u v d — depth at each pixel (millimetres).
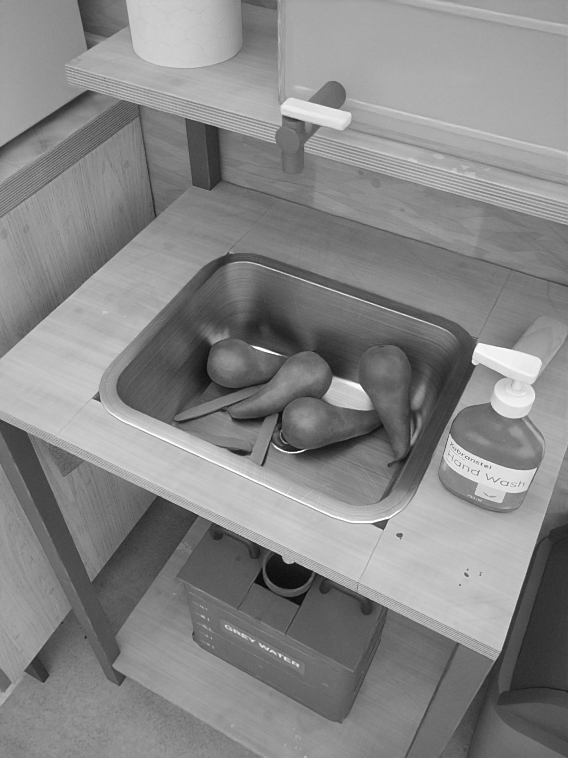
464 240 873
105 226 1004
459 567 600
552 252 827
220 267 860
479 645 563
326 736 1179
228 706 1209
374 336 841
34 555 1143
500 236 845
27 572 1142
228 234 908
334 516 629
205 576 1092
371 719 1197
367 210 912
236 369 848
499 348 542
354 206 918
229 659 1233
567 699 851
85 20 928
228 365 846
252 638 1106
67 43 866
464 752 1254
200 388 886
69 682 1331
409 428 815
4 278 863
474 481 613
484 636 560
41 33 825
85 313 808
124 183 1008
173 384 835
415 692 1226
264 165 944
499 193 564
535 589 1034
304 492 645
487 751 1098
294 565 1275
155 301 822
